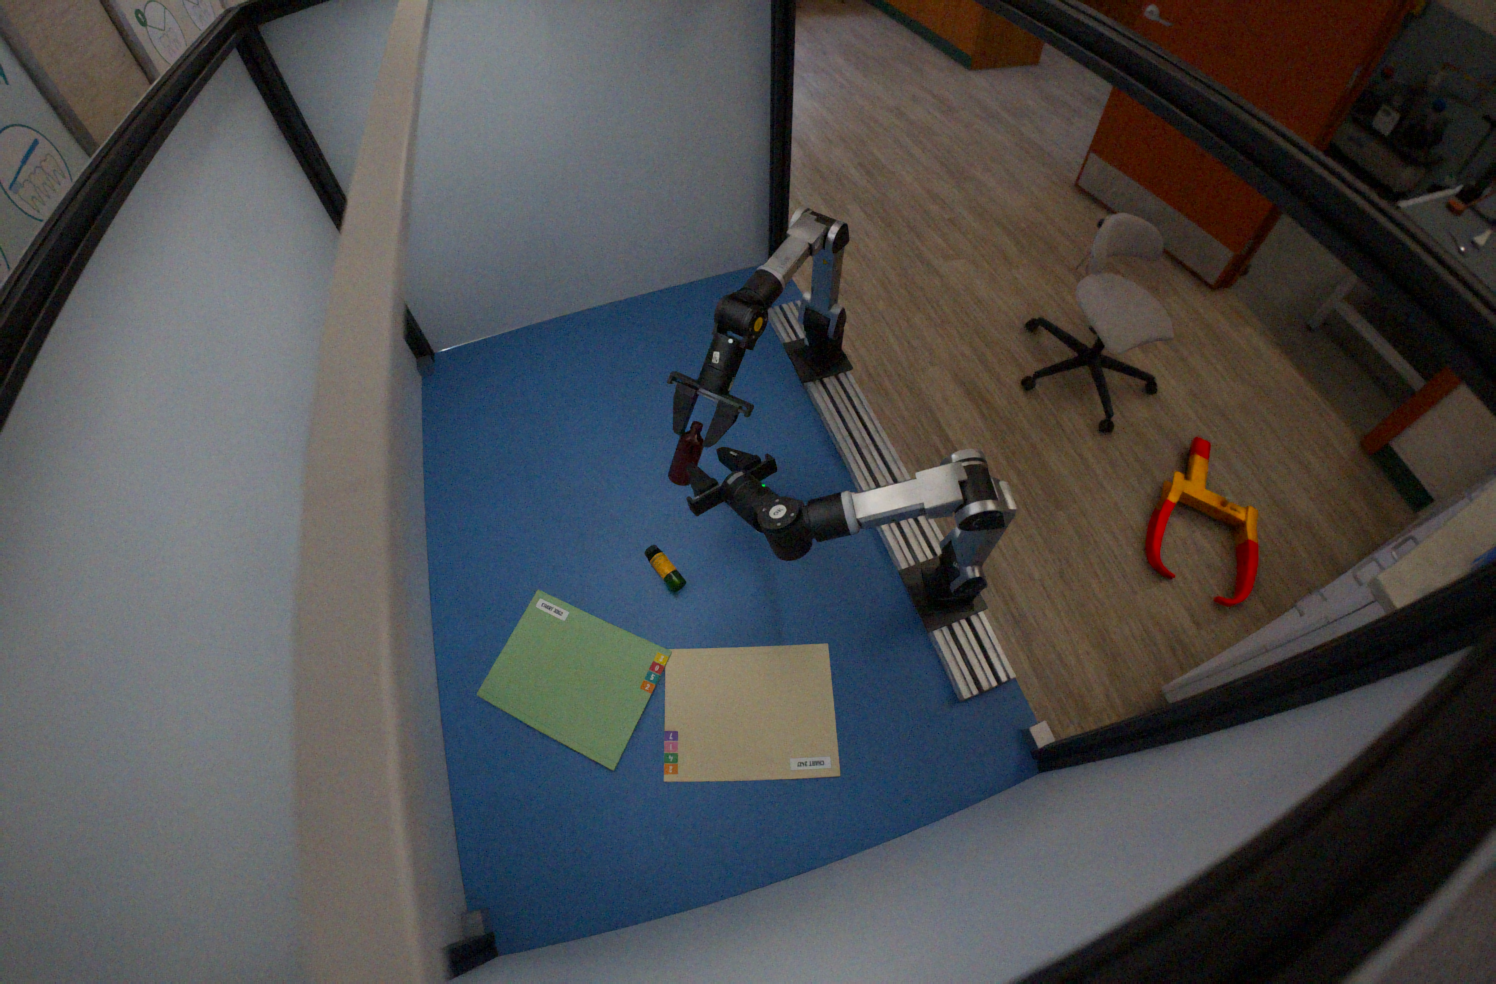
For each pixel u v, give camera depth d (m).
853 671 1.042
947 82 3.734
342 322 0.261
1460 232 1.634
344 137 1.071
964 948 0.287
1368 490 1.807
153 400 0.547
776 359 1.474
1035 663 1.646
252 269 0.810
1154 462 1.986
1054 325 2.277
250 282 0.798
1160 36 2.151
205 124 0.730
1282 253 2.604
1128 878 0.275
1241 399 2.106
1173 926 0.130
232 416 0.688
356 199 0.324
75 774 0.334
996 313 2.459
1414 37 2.330
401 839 0.141
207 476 0.611
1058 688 1.595
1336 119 1.707
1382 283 0.293
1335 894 0.121
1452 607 0.276
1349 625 0.885
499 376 1.514
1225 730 0.498
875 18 4.484
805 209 1.059
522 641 1.115
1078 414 2.135
